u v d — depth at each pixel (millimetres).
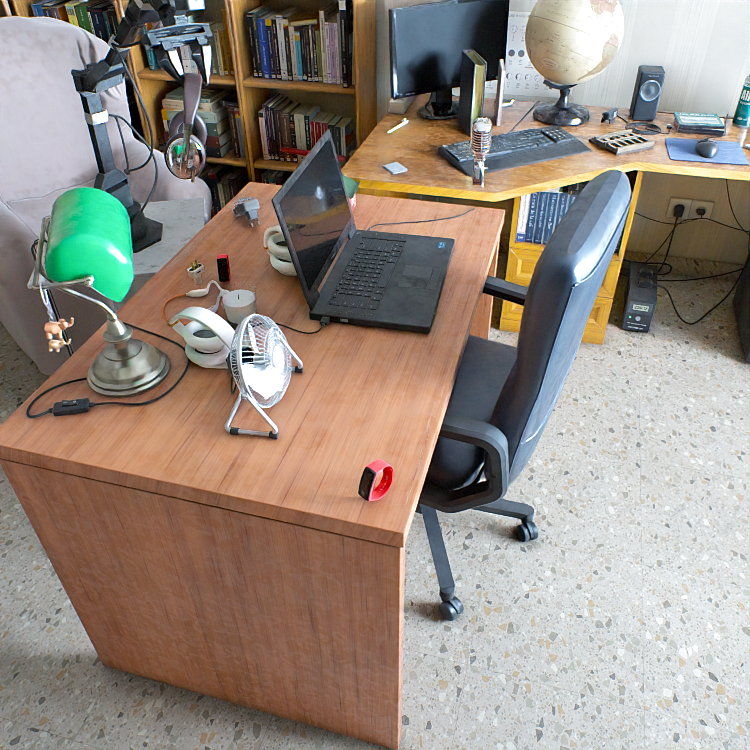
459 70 2443
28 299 2216
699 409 2327
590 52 2194
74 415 1224
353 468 1116
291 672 1397
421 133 2363
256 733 1523
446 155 2168
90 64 1654
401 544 1032
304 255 1405
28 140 2521
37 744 1511
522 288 1691
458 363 1349
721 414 2306
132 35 1516
